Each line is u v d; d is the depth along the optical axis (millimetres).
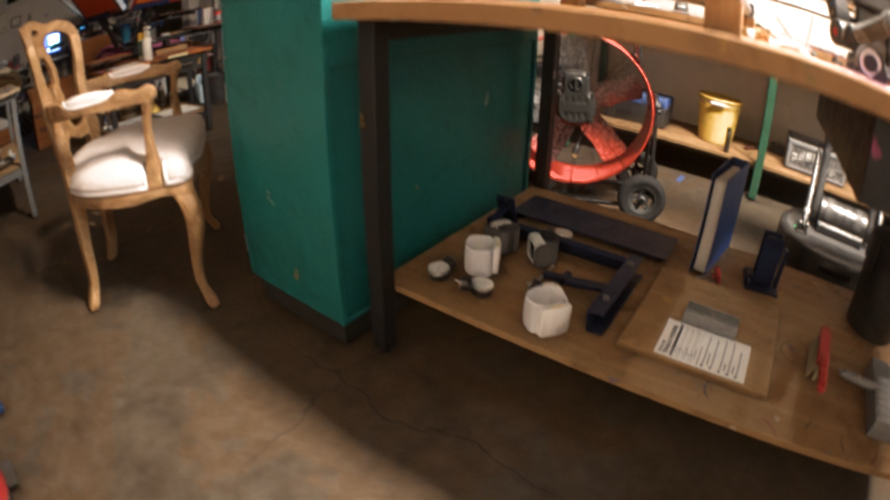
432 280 1227
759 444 937
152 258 1667
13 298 1350
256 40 1053
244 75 1130
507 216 1483
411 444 1013
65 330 1242
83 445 873
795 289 1176
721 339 980
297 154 1109
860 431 679
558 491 896
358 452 986
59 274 1527
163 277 1556
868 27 857
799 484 800
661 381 901
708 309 1052
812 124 2372
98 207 1147
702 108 2449
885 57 997
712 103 2341
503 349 1301
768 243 1136
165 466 881
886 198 456
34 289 1420
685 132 2629
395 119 1201
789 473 837
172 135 1304
